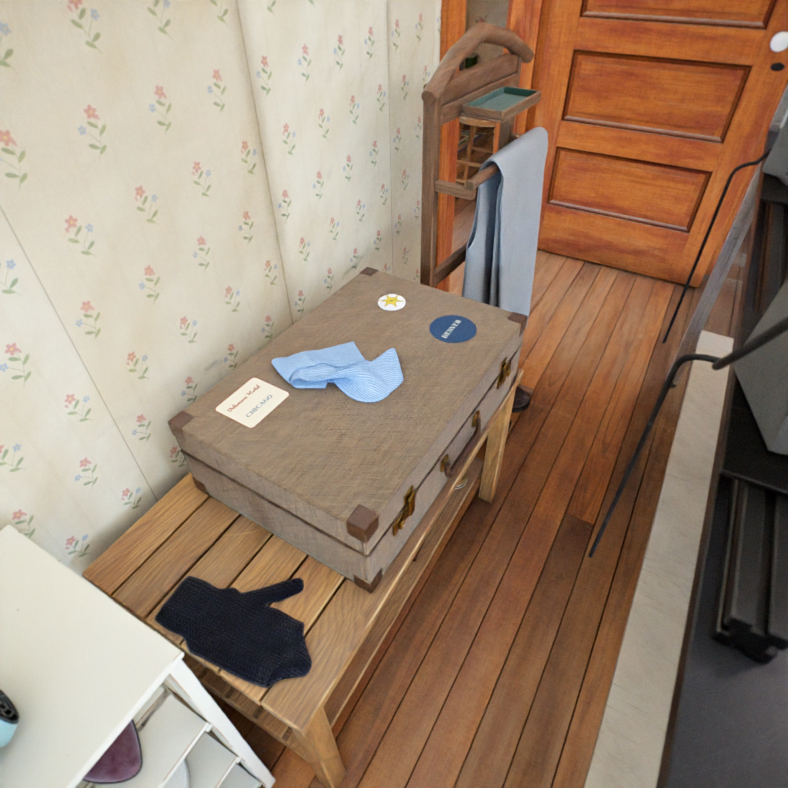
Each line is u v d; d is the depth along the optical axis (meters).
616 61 1.961
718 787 0.322
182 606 0.793
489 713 1.095
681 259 2.259
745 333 0.591
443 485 0.958
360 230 1.326
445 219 1.719
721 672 0.371
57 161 0.650
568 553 1.368
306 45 0.953
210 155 0.850
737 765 0.330
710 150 1.970
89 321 0.761
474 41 1.018
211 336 0.990
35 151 0.625
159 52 0.718
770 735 0.342
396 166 1.376
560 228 2.450
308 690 0.712
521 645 1.197
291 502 0.769
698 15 1.766
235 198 0.928
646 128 2.039
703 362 1.569
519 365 1.934
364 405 0.869
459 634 1.219
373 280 1.161
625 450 1.625
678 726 0.347
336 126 1.106
